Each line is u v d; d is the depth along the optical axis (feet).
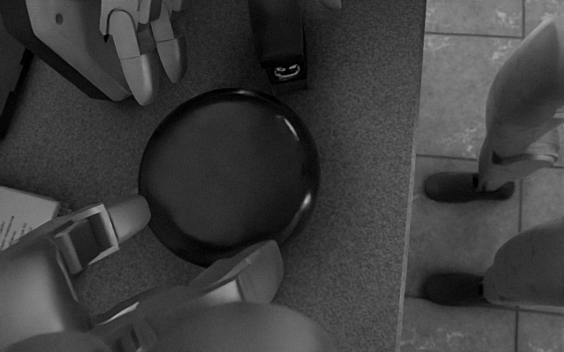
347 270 1.131
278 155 1.008
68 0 0.979
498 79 2.234
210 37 1.350
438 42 4.341
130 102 1.336
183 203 1.013
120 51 0.978
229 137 1.036
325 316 1.112
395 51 1.253
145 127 1.309
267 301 0.717
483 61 4.230
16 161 1.346
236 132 1.036
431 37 4.363
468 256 3.837
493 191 3.863
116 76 1.189
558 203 3.831
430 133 4.139
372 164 1.187
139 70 0.995
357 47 1.273
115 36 0.968
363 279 1.120
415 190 4.036
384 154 1.188
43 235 0.749
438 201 3.965
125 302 0.924
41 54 1.048
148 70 1.004
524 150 2.656
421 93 4.243
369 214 1.157
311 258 1.151
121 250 1.229
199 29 1.362
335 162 1.202
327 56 1.279
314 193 1.009
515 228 3.834
